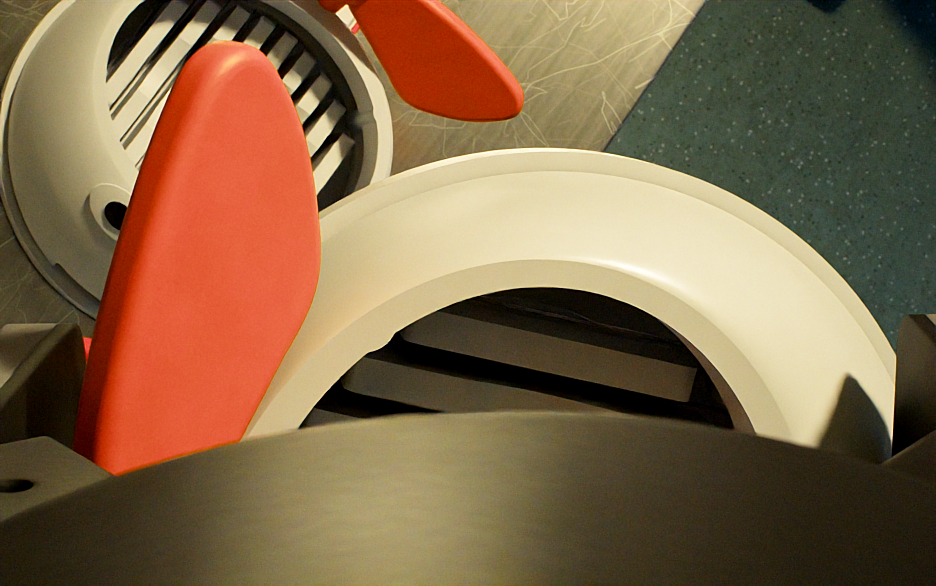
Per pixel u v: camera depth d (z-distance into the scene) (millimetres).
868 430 185
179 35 406
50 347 170
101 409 154
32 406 162
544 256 172
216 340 160
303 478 54
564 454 54
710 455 56
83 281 402
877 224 1582
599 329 198
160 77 405
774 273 184
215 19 417
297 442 57
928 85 1605
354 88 416
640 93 469
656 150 1501
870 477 57
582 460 54
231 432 165
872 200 1580
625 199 184
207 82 152
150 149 153
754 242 188
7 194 402
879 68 1586
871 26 1584
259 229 161
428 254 174
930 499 57
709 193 196
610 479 52
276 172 161
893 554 50
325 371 171
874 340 201
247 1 418
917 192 1598
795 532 50
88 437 154
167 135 153
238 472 56
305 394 171
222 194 156
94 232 393
